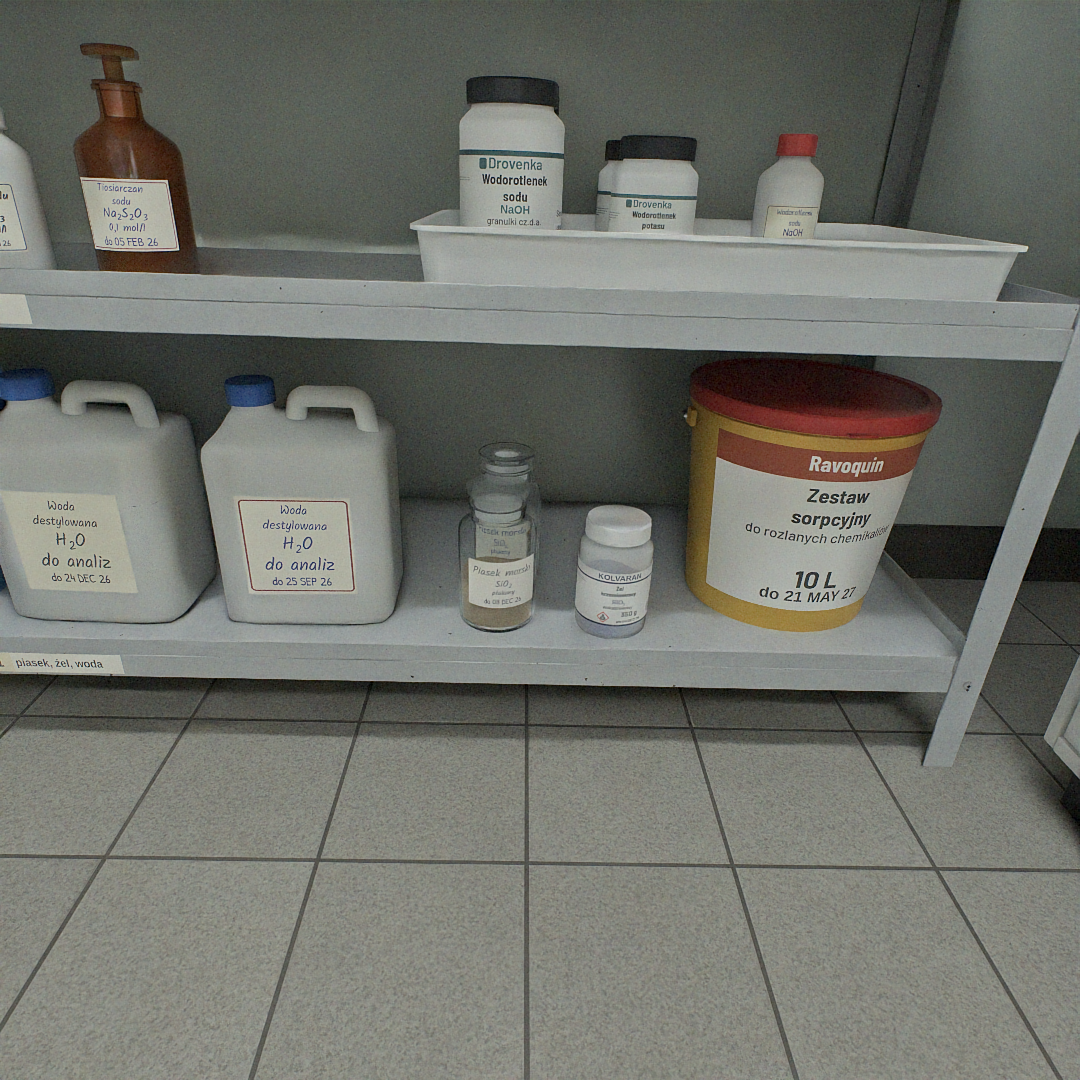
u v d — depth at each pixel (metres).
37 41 0.911
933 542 1.228
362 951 0.626
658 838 0.744
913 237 0.852
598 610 0.812
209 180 0.981
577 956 0.629
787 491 0.771
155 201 0.640
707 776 0.824
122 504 0.755
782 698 0.954
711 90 0.942
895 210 0.997
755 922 0.663
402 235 1.014
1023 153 0.979
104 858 0.701
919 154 0.949
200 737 0.853
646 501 1.197
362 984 0.601
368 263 0.897
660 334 0.632
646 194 0.680
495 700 0.931
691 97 0.945
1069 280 1.051
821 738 0.887
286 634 0.816
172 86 0.933
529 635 0.831
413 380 1.104
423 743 0.856
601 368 1.099
